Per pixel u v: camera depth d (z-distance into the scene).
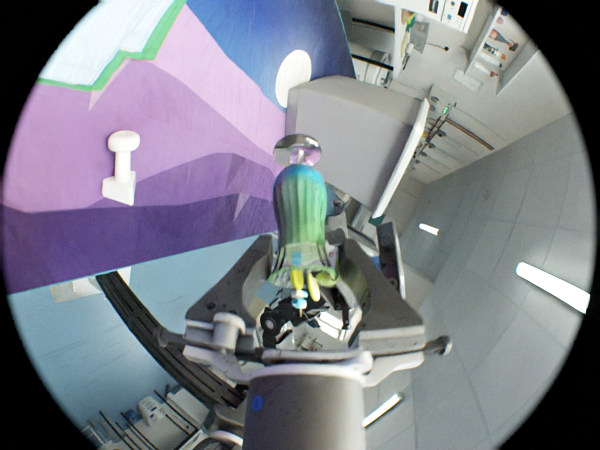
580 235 0.482
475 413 0.676
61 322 0.714
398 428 1.249
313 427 0.059
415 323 0.110
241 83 0.399
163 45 0.207
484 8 0.497
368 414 1.908
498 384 0.675
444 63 1.353
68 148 0.165
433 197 4.949
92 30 0.092
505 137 1.668
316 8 0.406
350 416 0.066
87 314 0.931
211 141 0.426
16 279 0.117
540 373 0.417
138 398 1.749
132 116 0.239
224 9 0.238
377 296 0.127
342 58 0.706
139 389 1.733
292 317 0.419
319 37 0.508
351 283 0.159
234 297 0.124
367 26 1.419
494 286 1.297
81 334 0.888
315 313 0.435
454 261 2.337
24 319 0.426
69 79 0.111
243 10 0.268
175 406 2.405
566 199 0.663
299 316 0.416
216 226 0.602
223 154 0.482
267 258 0.157
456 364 1.224
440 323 1.894
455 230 2.738
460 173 3.446
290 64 0.491
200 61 0.283
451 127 2.423
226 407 0.324
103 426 1.016
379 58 1.417
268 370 0.083
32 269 0.149
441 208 3.902
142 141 0.280
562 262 0.603
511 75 0.768
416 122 0.404
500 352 0.838
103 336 1.105
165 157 0.341
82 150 0.189
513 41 0.519
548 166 0.915
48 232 0.173
